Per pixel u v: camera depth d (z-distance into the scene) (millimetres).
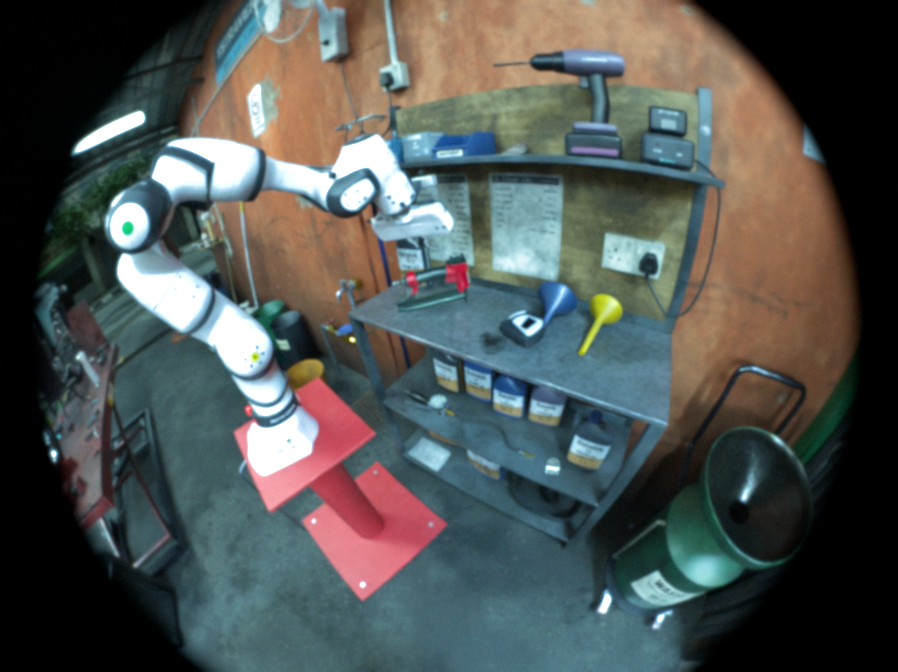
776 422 533
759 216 393
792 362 450
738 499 441
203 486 1272
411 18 565
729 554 301
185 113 1923
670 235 544
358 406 1792
